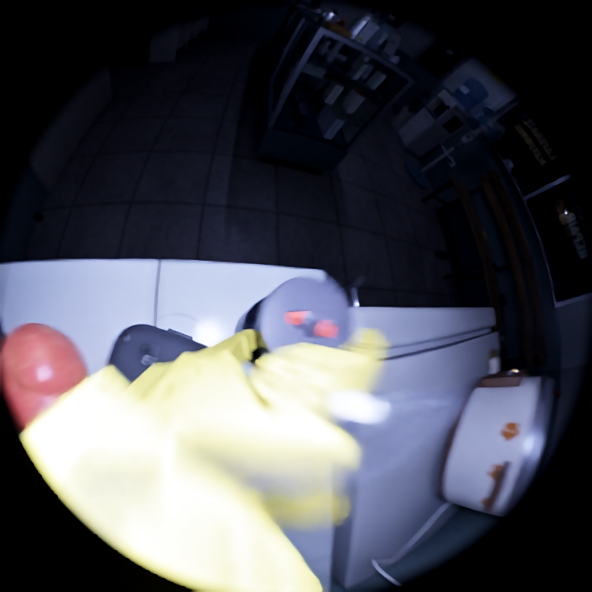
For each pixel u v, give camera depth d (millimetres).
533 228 1011
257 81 1450
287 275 207
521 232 1140
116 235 828
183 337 132
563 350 781
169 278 166
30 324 71
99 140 817
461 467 191
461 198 1432
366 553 164
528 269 1112
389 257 1456
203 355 66
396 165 1862
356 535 169
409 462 220
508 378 219
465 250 1792
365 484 191
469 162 1554
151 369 67
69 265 128
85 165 771
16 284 95
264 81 1249
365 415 54
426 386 253
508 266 1314
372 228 1452
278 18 1354
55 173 624
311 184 1329
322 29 383
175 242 944
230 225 1066
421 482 223
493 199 1354
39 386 58
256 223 1123
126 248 842
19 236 479
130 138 912
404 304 1422
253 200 1145
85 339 126
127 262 153
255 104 1345
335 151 1117
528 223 1093
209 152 1103
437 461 242
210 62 1319
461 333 326
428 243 1728
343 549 176
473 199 1618
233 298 184
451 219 1916
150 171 943
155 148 972
